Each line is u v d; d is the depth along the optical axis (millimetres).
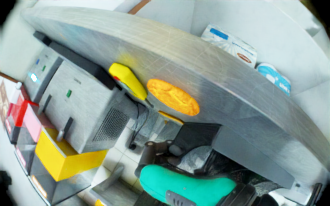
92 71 291
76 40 199
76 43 221
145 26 119
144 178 152
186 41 112
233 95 101
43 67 427
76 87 416
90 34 140
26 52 392
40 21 191
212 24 446
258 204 73
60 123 387
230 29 422
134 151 665
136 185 657
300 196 249
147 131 728
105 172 678
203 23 474
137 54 132
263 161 197
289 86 399
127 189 631
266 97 97
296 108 92
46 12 162
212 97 129
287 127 89
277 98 96
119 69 187
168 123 669
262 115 96
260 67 454
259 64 470
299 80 361
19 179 641
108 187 543
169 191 127
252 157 192
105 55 197
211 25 445
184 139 303
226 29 434
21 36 313
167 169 150
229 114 142
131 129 734
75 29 146
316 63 233
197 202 108
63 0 212
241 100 99
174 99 177
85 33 145
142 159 186
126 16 125
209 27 442
